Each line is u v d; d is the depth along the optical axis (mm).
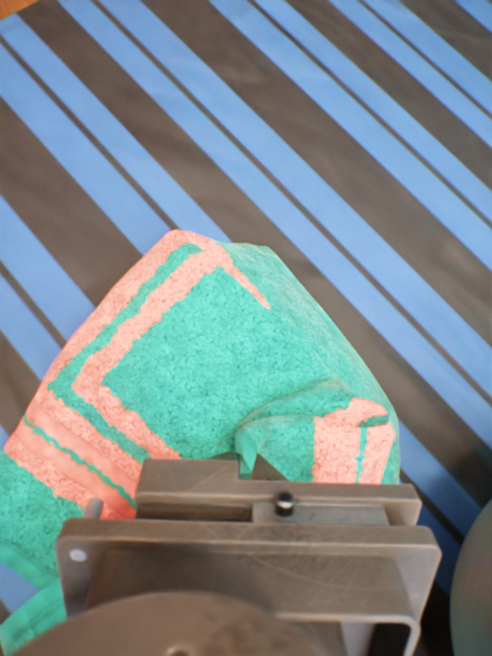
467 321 316
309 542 131
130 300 257
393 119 358
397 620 117
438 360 305
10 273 292
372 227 329
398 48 380
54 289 292
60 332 285
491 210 344
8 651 217
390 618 117
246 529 134
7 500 241
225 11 372
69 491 248
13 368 276
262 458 201
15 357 278
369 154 346
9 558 241
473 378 304
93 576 126
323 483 152
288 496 142
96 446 249
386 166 345
